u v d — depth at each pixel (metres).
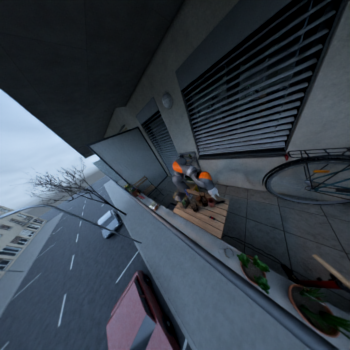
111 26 0.653
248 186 1.621
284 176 1.179
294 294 0.377
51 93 0.923
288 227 1.052
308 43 0.618
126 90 1.480
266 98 0.843
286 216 1.138
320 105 0.692
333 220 0.959
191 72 0.984
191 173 0.839
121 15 0.622
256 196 1.491
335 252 0.805
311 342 0.200
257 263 0.421
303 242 0.921
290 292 0.374
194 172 0.823
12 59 0.575
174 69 1.052
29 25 0.487
